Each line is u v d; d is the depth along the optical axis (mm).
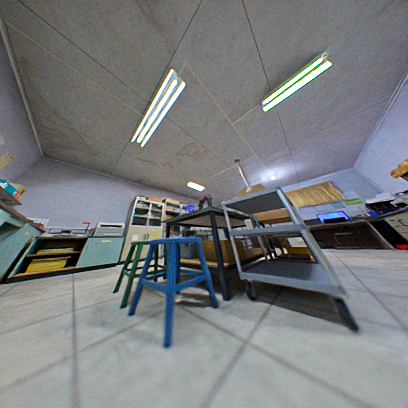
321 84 1402
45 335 446
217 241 796
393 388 244
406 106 1504
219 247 781
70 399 253
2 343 418
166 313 417
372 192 2799
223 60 1175
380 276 863
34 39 1003
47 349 383
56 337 433
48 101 1428
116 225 2140
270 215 1319
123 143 2071
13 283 1187
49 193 2058
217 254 760
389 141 1950
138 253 795
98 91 1360
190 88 1376
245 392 250
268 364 302
